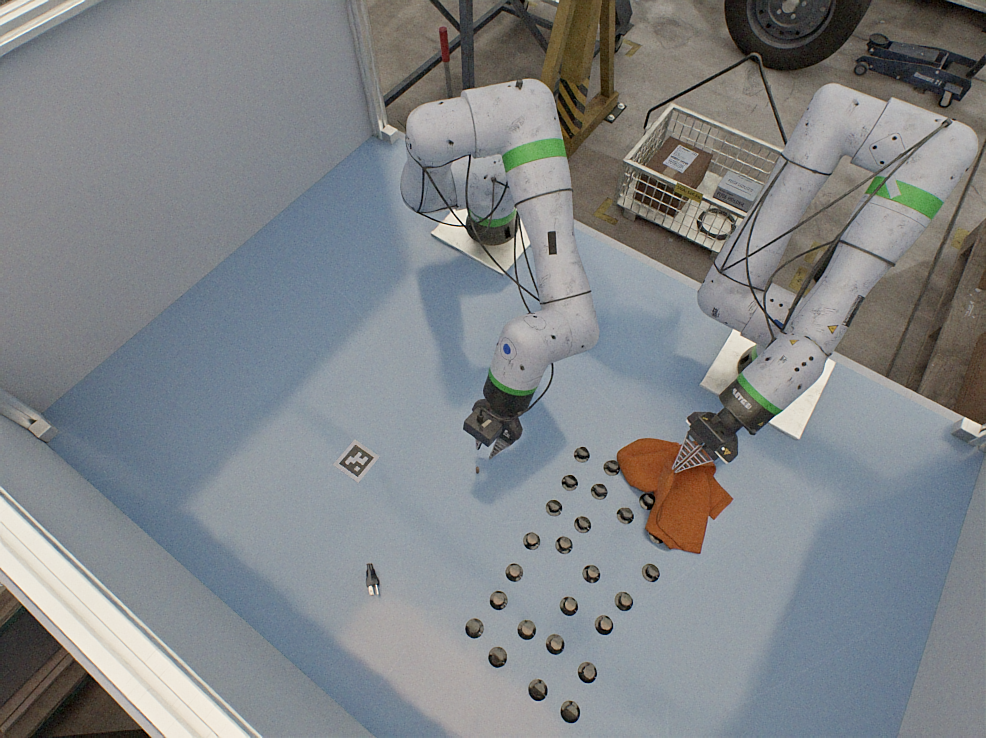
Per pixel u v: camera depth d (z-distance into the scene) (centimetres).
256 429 141.5
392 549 127.9
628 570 126.0
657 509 125.7
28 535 55.6
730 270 129.1
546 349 108.4
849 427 142.6
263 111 152.0
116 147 125.4
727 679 116.0
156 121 129.7
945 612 119.1
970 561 121.1
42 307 129.8
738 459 138.4
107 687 49.4
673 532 127.1
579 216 277.0
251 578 124.8
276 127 158.2
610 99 304.5
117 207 132.4
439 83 324.6
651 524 128.1
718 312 134.3
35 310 128.8
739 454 139.0
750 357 144.0
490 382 115.6
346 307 159.0
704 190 277.1
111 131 122.8
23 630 169.8
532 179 111.3
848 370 150.3
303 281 163.3
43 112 110.7
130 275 144.1
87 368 147.5
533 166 110.8
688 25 352.6
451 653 118.0
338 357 151.4
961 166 103.5
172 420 142.5
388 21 352.9
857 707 113.7
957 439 141.2
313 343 153.4
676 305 159.9
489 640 119.2
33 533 55.7
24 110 108.0
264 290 161.7
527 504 132.9
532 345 106.6
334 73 165.4
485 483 135.2
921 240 270.8
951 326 230.5
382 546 128.2
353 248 169.1
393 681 115.5
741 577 125.4
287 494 133.7
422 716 112.6
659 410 144.5
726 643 119.1
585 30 237.8
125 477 135.5
